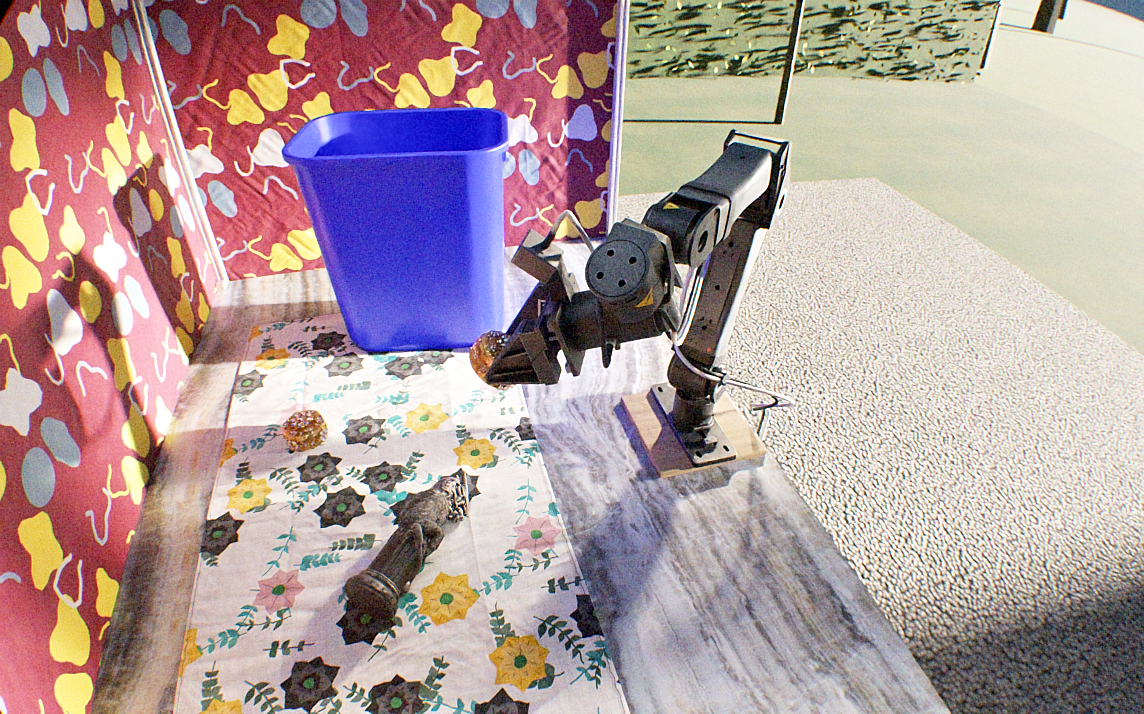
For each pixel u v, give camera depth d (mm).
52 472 596
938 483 1926
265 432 921
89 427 689
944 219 3735
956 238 3490
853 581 746
